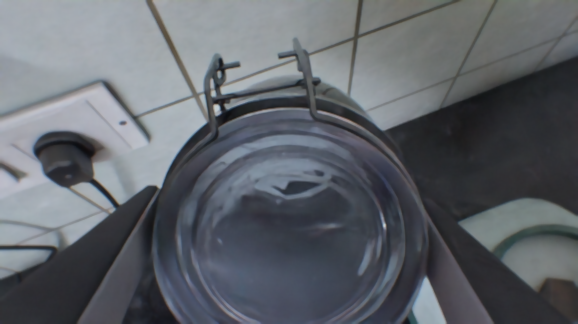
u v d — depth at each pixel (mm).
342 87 452
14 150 329
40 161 328
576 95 608
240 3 297
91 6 256
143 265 123
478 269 108
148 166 443
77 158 332
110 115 337
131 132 367
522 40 518
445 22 418
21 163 346
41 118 309
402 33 406
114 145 372
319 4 328
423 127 601
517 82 621
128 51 297
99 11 261
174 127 399
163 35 296
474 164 576
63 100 306
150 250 130
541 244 377
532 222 387
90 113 324
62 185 345
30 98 301
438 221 130
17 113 303
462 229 126
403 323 505
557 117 597
